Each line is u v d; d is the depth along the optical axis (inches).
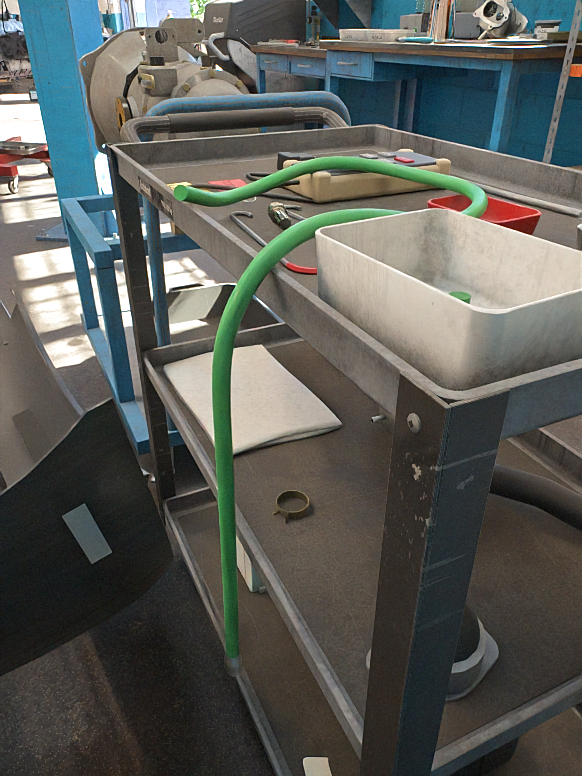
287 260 21.40
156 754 37.64
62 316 94.24
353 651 22.74
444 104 143.09
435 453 11.14
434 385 11.25
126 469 25.25
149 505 27.49
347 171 28.05
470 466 11.59
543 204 26.97
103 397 73.60
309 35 191.09
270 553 26.94
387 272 13.94
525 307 11.95
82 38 111.71
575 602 24.66
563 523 28.52
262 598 41.11
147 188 28.48
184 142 35.69
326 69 134.96
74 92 113.62
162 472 46.49
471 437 11.19
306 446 33.78
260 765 37.04
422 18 122.93
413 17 130.94
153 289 47.66
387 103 162.53
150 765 37.10
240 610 40.28
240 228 24.80
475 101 134.17
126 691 41.15
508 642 23.07
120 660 43.13
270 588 24.55
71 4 107.41
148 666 42.71
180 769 36.89
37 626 28.70
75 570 27.24
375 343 12.76
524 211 23.70
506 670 22.09
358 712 20.78
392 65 120.80
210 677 41.96
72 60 110.87
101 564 28.10
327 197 27.89
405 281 13.46
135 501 26.71
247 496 30.21
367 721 17.24
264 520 28.74
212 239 21.31
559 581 25.58
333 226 16.81
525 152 124.86
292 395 37.60
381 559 14.13
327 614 24.15
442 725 20.38
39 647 30.88
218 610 40.32
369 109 170.50
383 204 28.00
